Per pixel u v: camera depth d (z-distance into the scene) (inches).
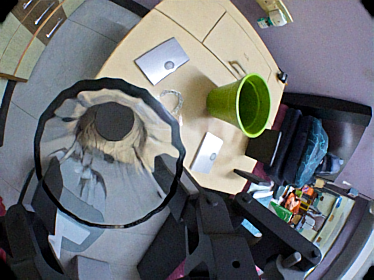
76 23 15.42
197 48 10.07
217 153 13.55
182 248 29.97
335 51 8.61
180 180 2.53
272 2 8.75
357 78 7.90
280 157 22.34
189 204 2.26
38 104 16.49
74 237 15.84
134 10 20.52
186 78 10.35
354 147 17.57
